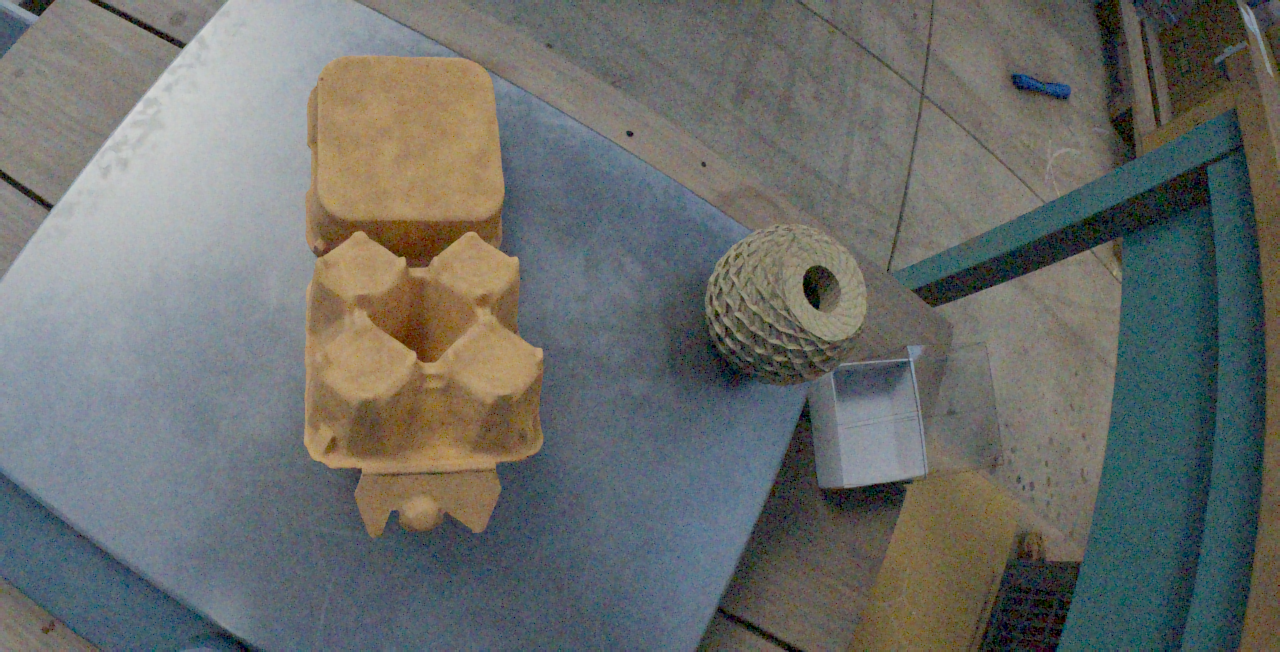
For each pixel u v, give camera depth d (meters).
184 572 0.293
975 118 1.303
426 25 0.478
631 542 0.311
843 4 1.346
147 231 0.335
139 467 0.304
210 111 0.356
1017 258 0.482
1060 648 0.281
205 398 0.315
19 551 0.314
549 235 0.351
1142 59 1.361
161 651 0.308
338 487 0.309
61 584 0.312
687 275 0.351
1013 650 0.655
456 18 0.482
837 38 1.311
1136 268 0.351
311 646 0.288
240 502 0.304
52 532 0.319
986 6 1.437
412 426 0.267
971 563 0.726
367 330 0.266
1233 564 0.173
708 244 0.357
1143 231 0.353
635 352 0.337
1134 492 0.282
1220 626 0.164
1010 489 1.054
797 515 0.402
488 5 1.235
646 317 0.343
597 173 0.363
